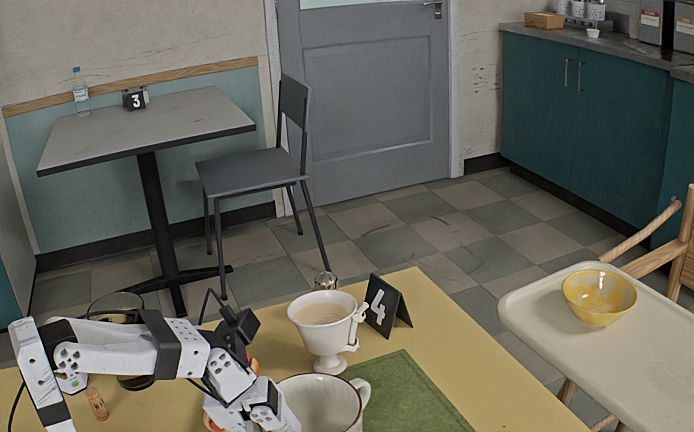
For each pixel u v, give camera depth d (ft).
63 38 7.026
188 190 8.663
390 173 10.047
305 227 9.097
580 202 8.966
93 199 8.083
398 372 2.358
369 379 2.330
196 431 2.089
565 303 2.696
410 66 9.393
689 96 5.796
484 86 10.114
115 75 7.555
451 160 10.415
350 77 9.053
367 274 7.696
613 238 8.072
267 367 2.448
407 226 8.914
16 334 1.176
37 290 7.651
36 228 7.852
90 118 6.999
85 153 5.568
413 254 8.107
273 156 7.792
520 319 2.618
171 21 7.581
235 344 1.744
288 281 7.651
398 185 10.211
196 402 2.246
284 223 9.273
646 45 7.390
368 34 8.862
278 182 6.952
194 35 7.799
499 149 10.817
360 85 9.177
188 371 1.435
